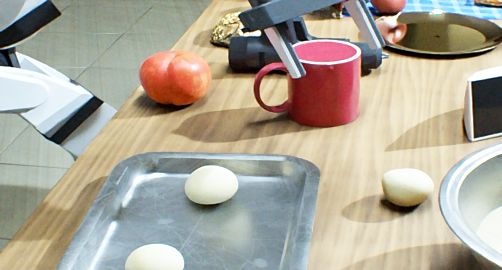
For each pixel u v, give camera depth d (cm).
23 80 118.4
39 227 78.1
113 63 317.4
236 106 101.6
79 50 332.3
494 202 70.8
